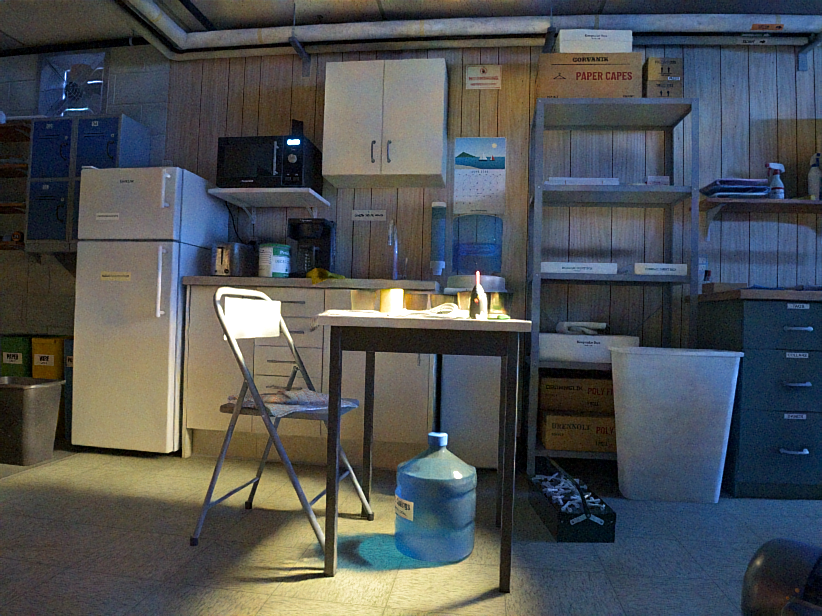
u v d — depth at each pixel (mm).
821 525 2011
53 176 3193
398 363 2635
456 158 3175
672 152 2991
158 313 2651
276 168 2907
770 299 2309
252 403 1791
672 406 2278
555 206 3079
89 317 2762
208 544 1748
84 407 2758
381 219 3229
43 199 3199
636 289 3033
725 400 2247
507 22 2898
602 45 2728
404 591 1492
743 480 2326
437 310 1656
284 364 2710
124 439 2725
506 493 1501
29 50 3441
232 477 2483
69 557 1594
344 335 1575
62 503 2039
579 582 1564
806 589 1012
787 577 1033
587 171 3079
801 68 2924
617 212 3053
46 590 1393
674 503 2276
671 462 2291
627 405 2309
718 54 2992
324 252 3016
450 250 3174
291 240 3301
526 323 1472
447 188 3182
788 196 2931
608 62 2720
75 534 1763
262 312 1990
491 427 2712
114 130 3143
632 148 3048
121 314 2738
